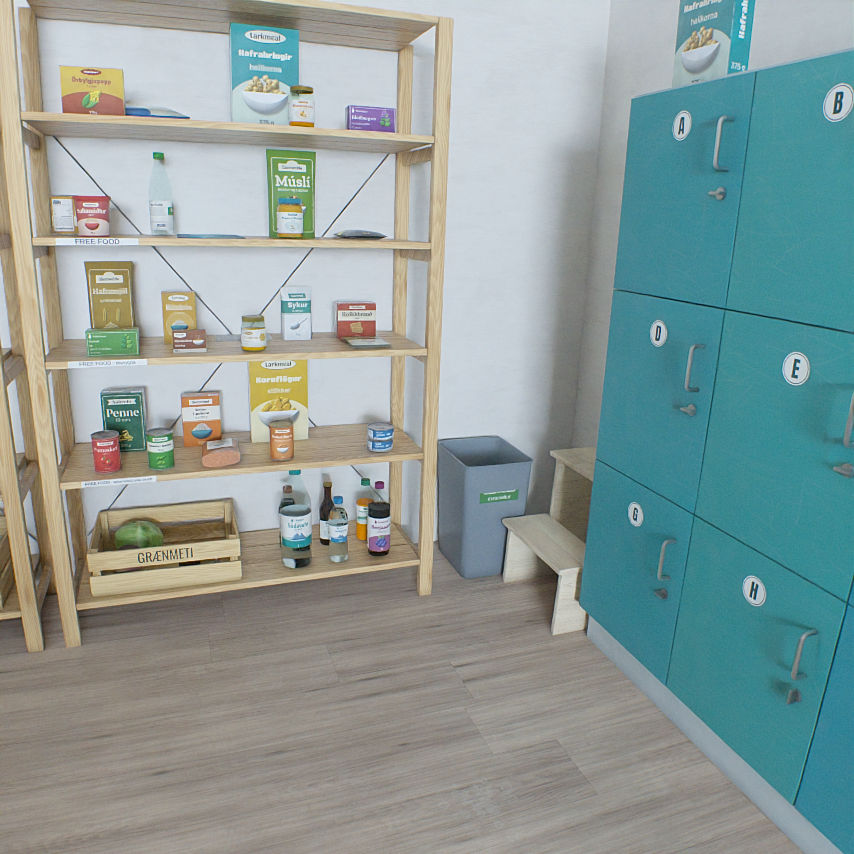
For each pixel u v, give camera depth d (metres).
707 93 1.461
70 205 1.881
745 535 1.451
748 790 1.541
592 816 1.492
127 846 1.369
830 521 1.249
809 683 1.311
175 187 2.125
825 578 1.266
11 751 1.599
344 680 1.927
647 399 1.735
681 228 1.574
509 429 2.779
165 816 1.448
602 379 2.661
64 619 1.983
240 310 2.297
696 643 1.615
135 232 2.122
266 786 1.545
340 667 1.983
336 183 2.288
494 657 2.055
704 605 1.583
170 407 2.305
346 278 2.388
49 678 1.870
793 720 1.351
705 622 1.582
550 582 2.502
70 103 1.668
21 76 1.903
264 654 2.028
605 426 1.917
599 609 2.001
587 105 2.511
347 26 1.940
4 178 1.921
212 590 2.120
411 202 2.392
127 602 2.038
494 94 2.384
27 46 1.850
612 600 1.936
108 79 1.679
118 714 1.748
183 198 2.142
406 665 2.004
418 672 1.974
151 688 1.855
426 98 2.310
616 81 2.438
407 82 2.230
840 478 1.224
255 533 2.491
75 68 1.650
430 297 2.096
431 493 2.285
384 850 1.393
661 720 1.800
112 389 2.136
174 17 1.876
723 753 1.614
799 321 1.287
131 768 1.574
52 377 2.112
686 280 1.571
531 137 2.473
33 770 1.547
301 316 2.207
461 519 2.456
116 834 1.395
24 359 2.070
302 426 2.319
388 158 2.323
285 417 2.291
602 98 2.524
